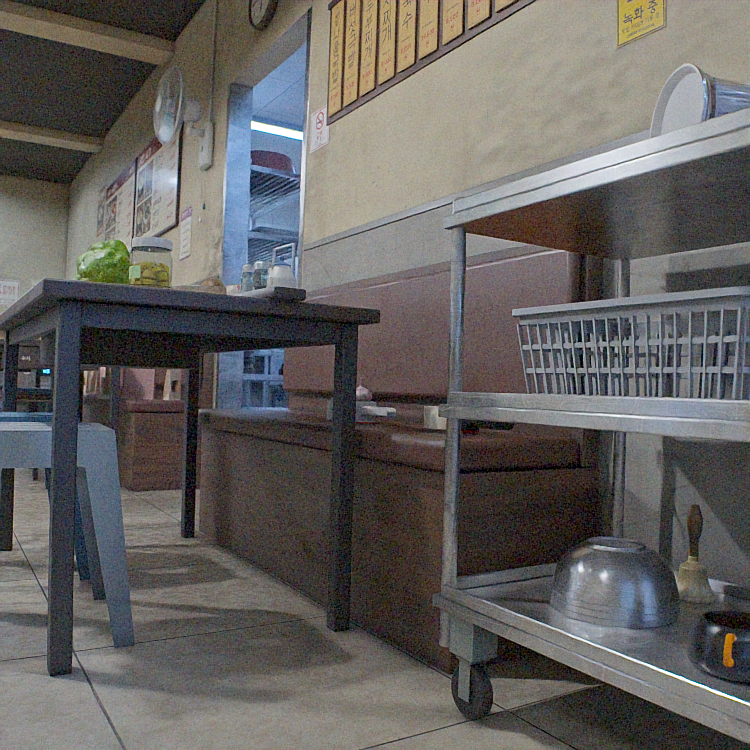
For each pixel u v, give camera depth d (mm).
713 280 1374
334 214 2705
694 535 1235
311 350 2614
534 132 1812
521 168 1849
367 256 2483
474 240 1996
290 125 5788
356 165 2577
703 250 1395
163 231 4646
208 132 3908
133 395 3826
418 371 2042
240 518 2313
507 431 1745
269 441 2138
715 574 1346
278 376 3969
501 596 1220
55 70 5180
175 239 4480
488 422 1510
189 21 4440
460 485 1391
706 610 1158
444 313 1949
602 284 1603
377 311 1624
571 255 1573
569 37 1717
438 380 1961
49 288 1263
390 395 2173
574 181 989
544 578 1347
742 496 1307
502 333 1749
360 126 2564
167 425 3641
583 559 1124
